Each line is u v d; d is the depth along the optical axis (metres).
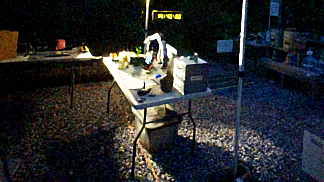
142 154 2.525
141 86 2.426
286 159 2.585
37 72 4.049
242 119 3.428
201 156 2.550
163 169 2.319
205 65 2.422
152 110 2.852
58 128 2.902
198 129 3.070
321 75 4.322
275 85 4.957
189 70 2.325
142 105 2.043
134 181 2.151
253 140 2.906
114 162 2.379
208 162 2.463
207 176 2.265
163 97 2.207
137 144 2.689
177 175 2.251
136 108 2.021
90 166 2.303
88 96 3.854
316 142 1.735
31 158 2.356
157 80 2.652
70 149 2.524
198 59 2.534
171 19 4.817
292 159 2.589
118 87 4.298
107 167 2.292
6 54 3.067
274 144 2.841
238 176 2.296
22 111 3.240
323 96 4.360
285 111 3.767
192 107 3.691
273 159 2.577
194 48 7.838
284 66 4.824
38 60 3.131
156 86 2.470
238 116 2.190
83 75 4.388
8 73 3.870
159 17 4.684
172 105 3.721
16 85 3.863
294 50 5.032
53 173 2.182
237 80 5.099
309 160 1.773
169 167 2.358
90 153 2.486
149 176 2.220
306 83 4.657
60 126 2.940
